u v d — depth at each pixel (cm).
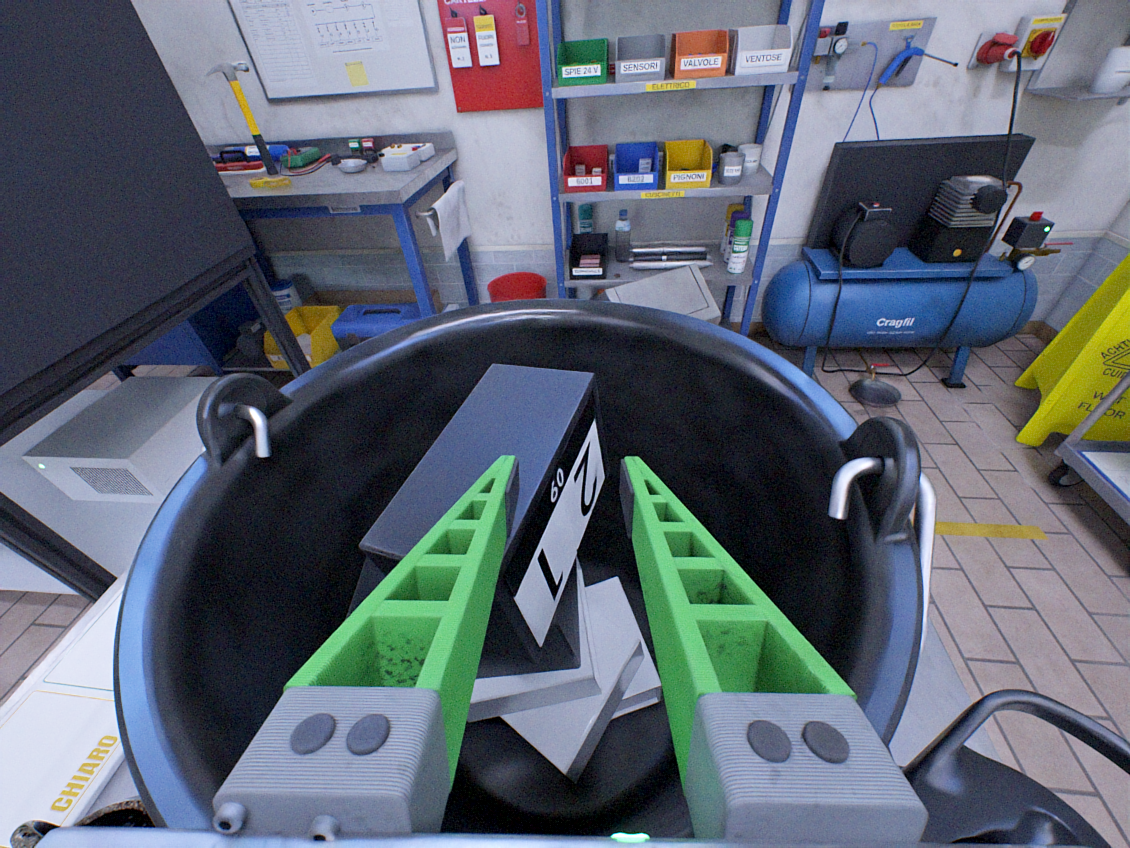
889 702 12.4
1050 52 152.8
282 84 181.8
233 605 19.5
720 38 143.9
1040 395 185.6
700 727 5.3
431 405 32.6
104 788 34.3
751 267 184.6
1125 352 142.1
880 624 14.3
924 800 13.3
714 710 5.3
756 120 174.5
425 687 5.5
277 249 230.4
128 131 108.1
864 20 153.2
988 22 150.5
